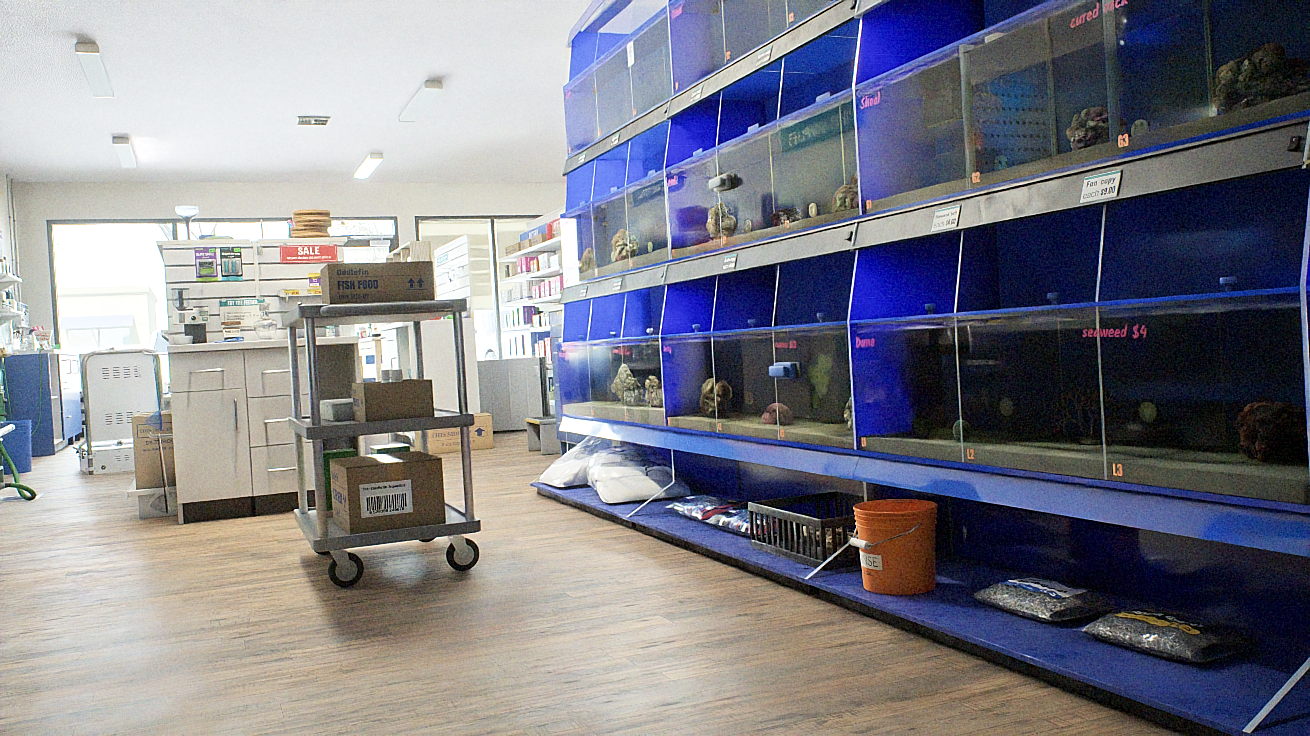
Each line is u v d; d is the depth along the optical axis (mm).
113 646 2604
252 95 8430
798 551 2869
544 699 2018
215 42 7005
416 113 9103
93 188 11772
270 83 8104
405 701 2055
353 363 4959
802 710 1876
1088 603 2168
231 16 6507
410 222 13082
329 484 3539
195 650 2521
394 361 7999
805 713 1861
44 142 9661
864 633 2330
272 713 2031
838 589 2544
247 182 12377
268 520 4571
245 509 4749
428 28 6978
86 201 11745
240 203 12346
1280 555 1967
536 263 11130
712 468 4173
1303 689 1700
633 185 4175
